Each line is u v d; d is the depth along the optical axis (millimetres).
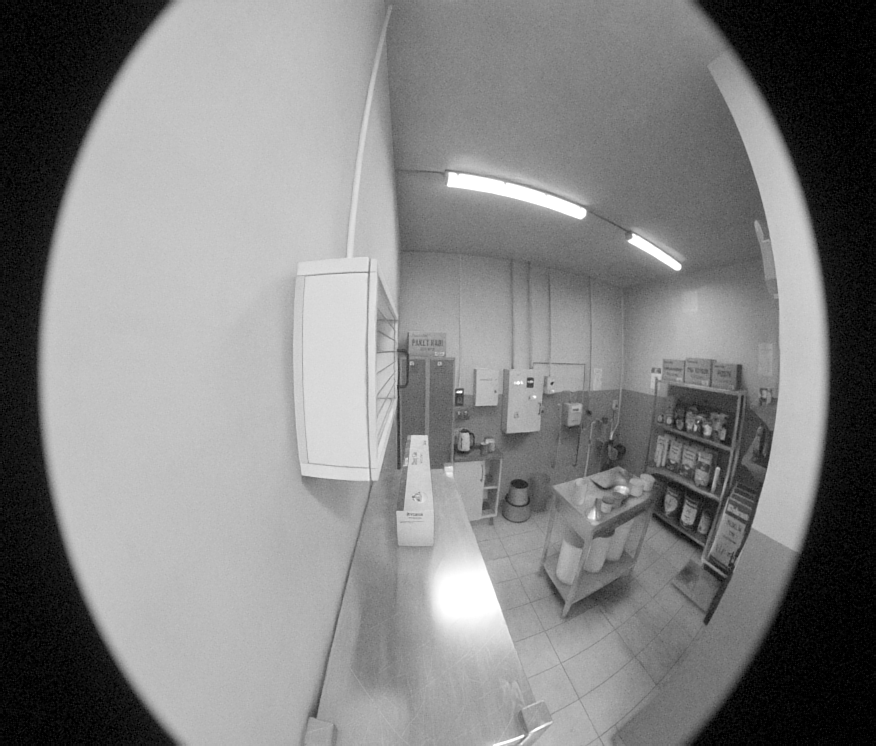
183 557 64
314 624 215
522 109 794
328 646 235
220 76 55
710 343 1498
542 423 3059
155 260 57
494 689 173
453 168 1318
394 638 254
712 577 697
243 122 98
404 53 561
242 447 148
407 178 1426
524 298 2928
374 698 160
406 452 759
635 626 901
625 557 1476
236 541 119
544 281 2947
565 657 950
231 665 64
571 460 3163
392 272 1591
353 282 231
